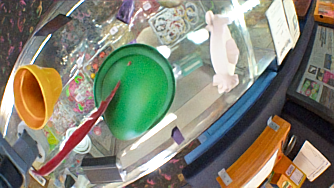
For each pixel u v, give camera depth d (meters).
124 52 0.321
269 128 0.451
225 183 0.411
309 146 0.293
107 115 0.243
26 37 0.799
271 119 0.471
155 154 0.461
